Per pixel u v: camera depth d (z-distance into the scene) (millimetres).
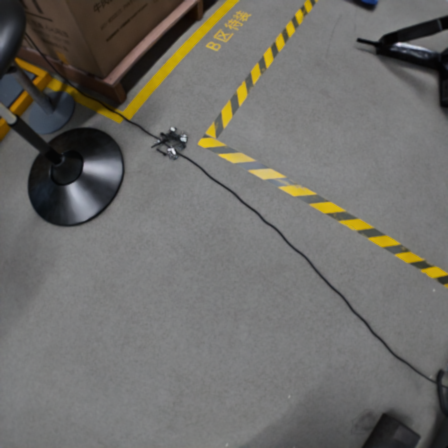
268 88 1072
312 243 908
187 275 878
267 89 1071
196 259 892
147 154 989
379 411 756
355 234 916
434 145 1019
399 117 1050
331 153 997
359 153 999
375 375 790
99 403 763
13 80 1027
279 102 1054
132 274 877
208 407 769
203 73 1091
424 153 1007
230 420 758
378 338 819
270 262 891
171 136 990
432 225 926
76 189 898
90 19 721
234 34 1157
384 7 1256
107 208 935
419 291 862
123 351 812
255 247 904
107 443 727
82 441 725
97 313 841
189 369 801
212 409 767
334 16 1213
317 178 969
